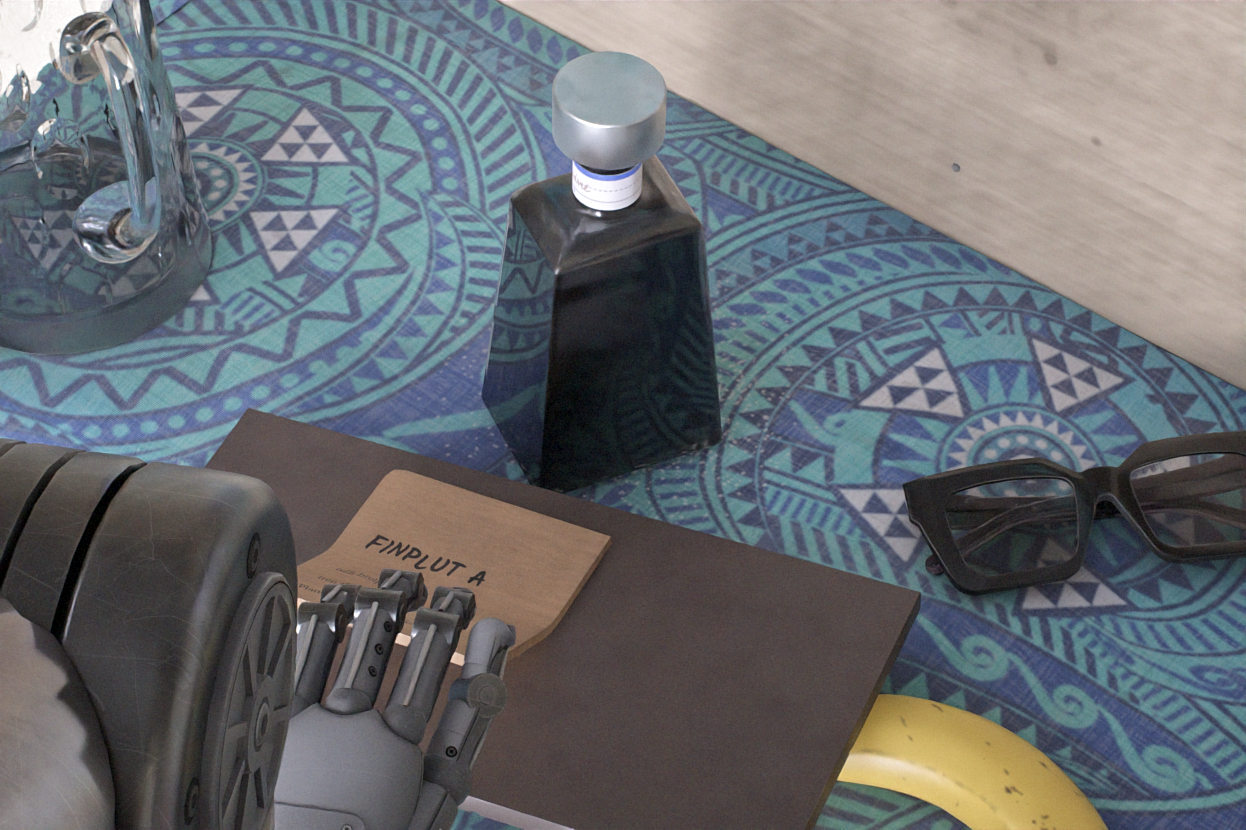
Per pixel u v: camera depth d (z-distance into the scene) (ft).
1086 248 3.845
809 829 3.163
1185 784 3.384
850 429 3.748
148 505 1.729
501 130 4.122
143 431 3.715
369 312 3.870
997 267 3.957
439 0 4.312
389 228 3.980
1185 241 3.722
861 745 3.306
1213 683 3.482
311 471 3.586
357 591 3.021
